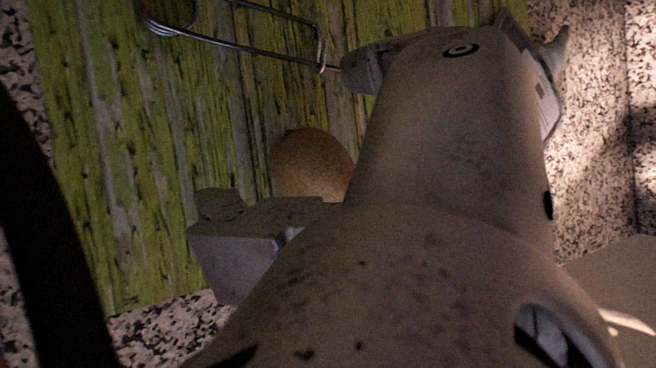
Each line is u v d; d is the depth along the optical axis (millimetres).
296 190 203
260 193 229
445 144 76
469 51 95
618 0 427
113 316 193
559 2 375
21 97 176
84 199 186
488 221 65
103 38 190
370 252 51
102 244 190
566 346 65
